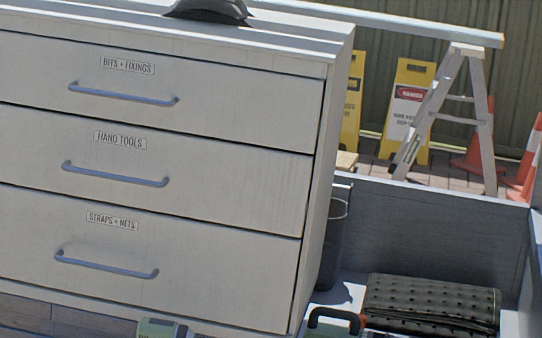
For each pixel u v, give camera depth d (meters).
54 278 2.312
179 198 2.198
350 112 6.696
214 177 2.169
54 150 2.243
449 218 3.344
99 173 2.185
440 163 6.686
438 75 6.179
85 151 2.226
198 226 2.201
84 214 2.259
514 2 6.691
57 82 2.207
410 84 6.610
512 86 6.815
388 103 7.056
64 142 2.233
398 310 3.091
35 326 2.384
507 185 6.376
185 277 2.235
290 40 2.169
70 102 2.210
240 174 2.154
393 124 6.628
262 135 2.124
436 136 6.989
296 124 2.102
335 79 2.138
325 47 2.139
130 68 2.160
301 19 2.418
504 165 6.791
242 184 2.157
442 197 3.335
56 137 2.235
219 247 2.200
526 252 3.303
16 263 2.327
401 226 3.390
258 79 2.100
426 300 3.121
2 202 2.302
